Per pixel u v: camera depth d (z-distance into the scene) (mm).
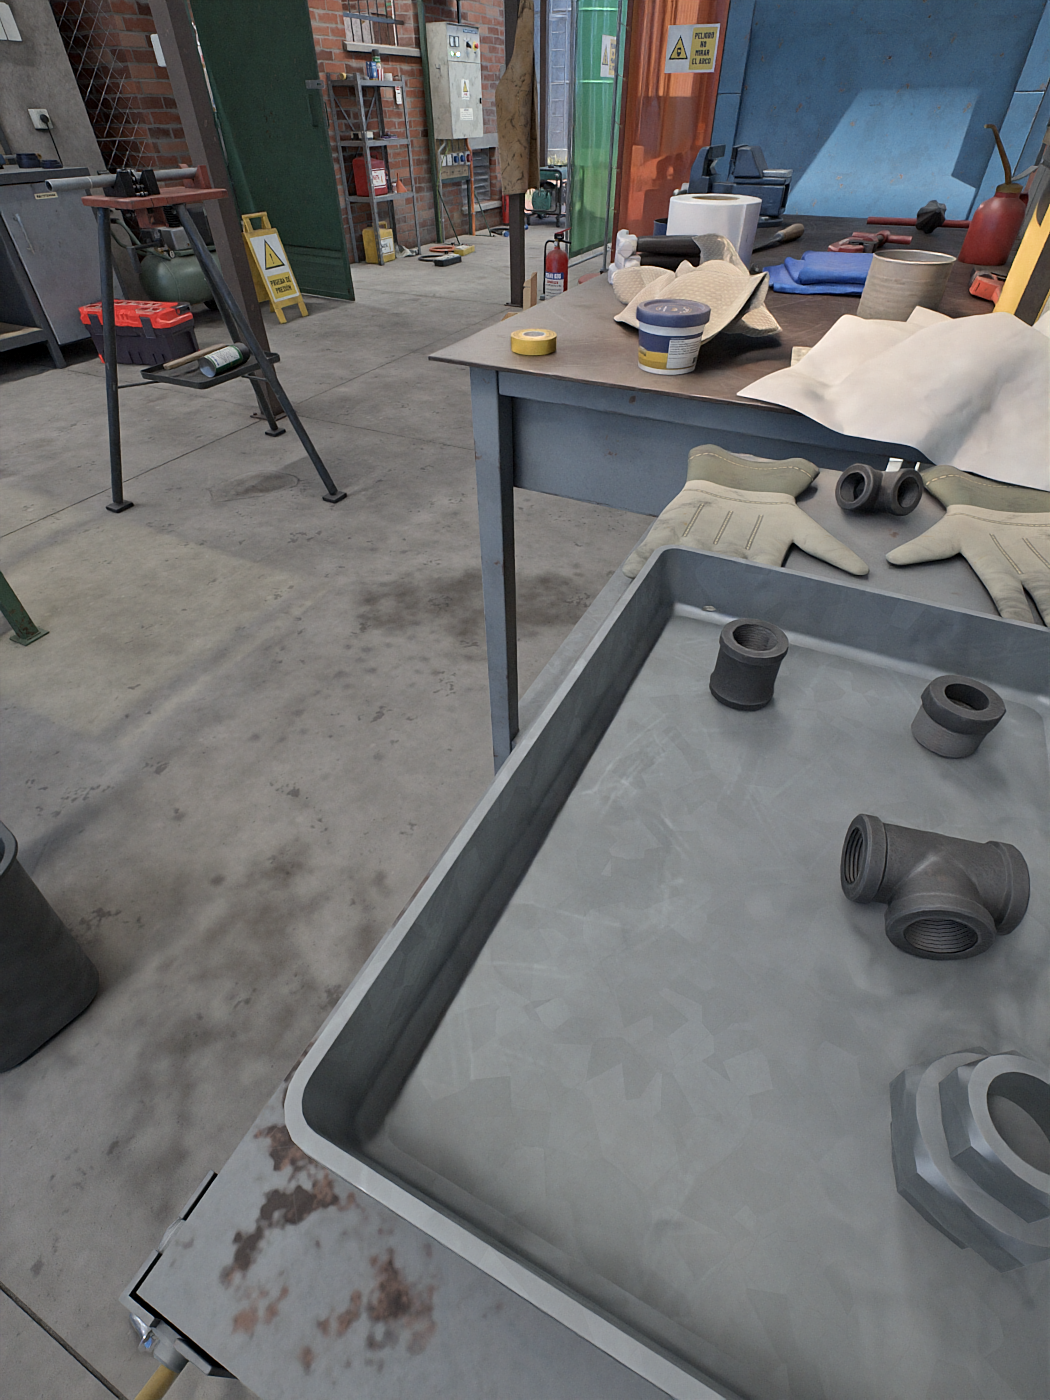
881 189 2617
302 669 1717
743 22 2501
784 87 2587
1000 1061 187
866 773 346
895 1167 213
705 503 565
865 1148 221
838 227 1614
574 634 1499
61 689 1659
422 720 1575
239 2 4057
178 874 1260
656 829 319
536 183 4450
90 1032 1045
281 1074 1000
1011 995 259
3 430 2982
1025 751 357
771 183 1570
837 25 2409
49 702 1623
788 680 401
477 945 275
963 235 1514
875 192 2630
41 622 1874
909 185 2577
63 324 3607
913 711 381
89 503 2435
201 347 4003
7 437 2919
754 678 364
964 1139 177
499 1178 215
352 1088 221
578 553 2161
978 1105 178
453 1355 186
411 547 2191
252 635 1828
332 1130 206
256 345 2187
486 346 820
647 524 2310
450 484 2555
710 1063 241
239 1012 1068
